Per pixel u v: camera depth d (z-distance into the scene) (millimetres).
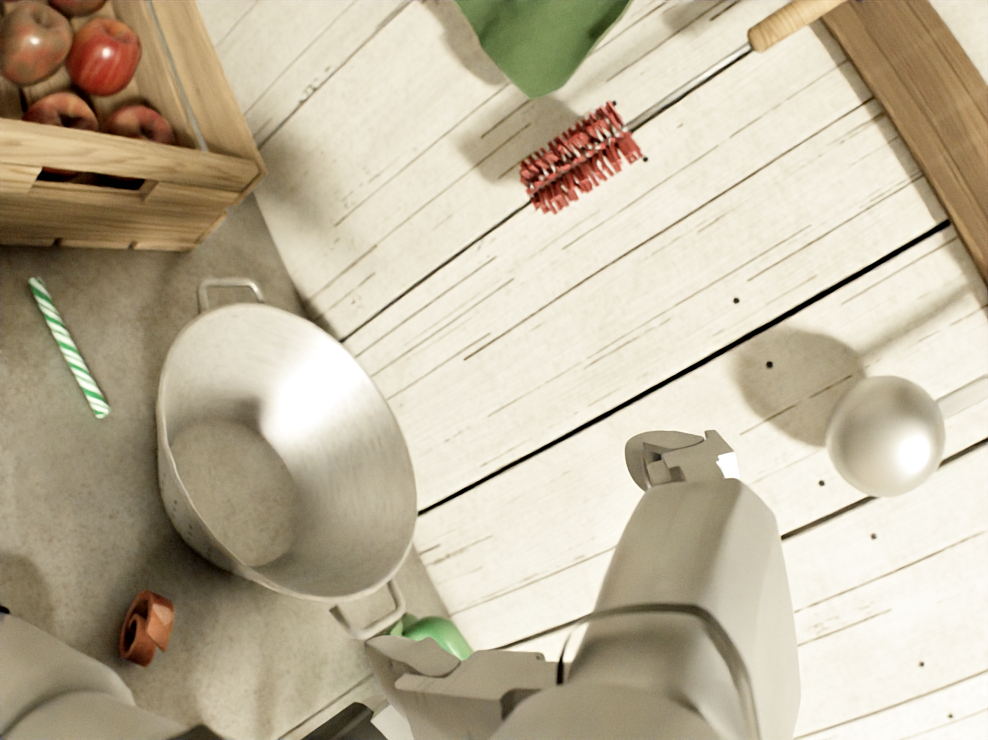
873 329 516
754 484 574
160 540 506
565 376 645
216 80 633
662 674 130
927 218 485
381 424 647
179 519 478
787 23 451
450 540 726
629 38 581
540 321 651
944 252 482
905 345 505
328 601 481
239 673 504
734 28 537
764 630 149
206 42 637
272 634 548
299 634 569
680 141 571
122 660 434
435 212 692
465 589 724
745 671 129
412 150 698
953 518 497
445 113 675
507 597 701
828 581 550
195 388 556
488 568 708
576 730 112
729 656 134
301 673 550
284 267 790
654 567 153
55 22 544
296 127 768
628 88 587
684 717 115
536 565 681
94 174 596
